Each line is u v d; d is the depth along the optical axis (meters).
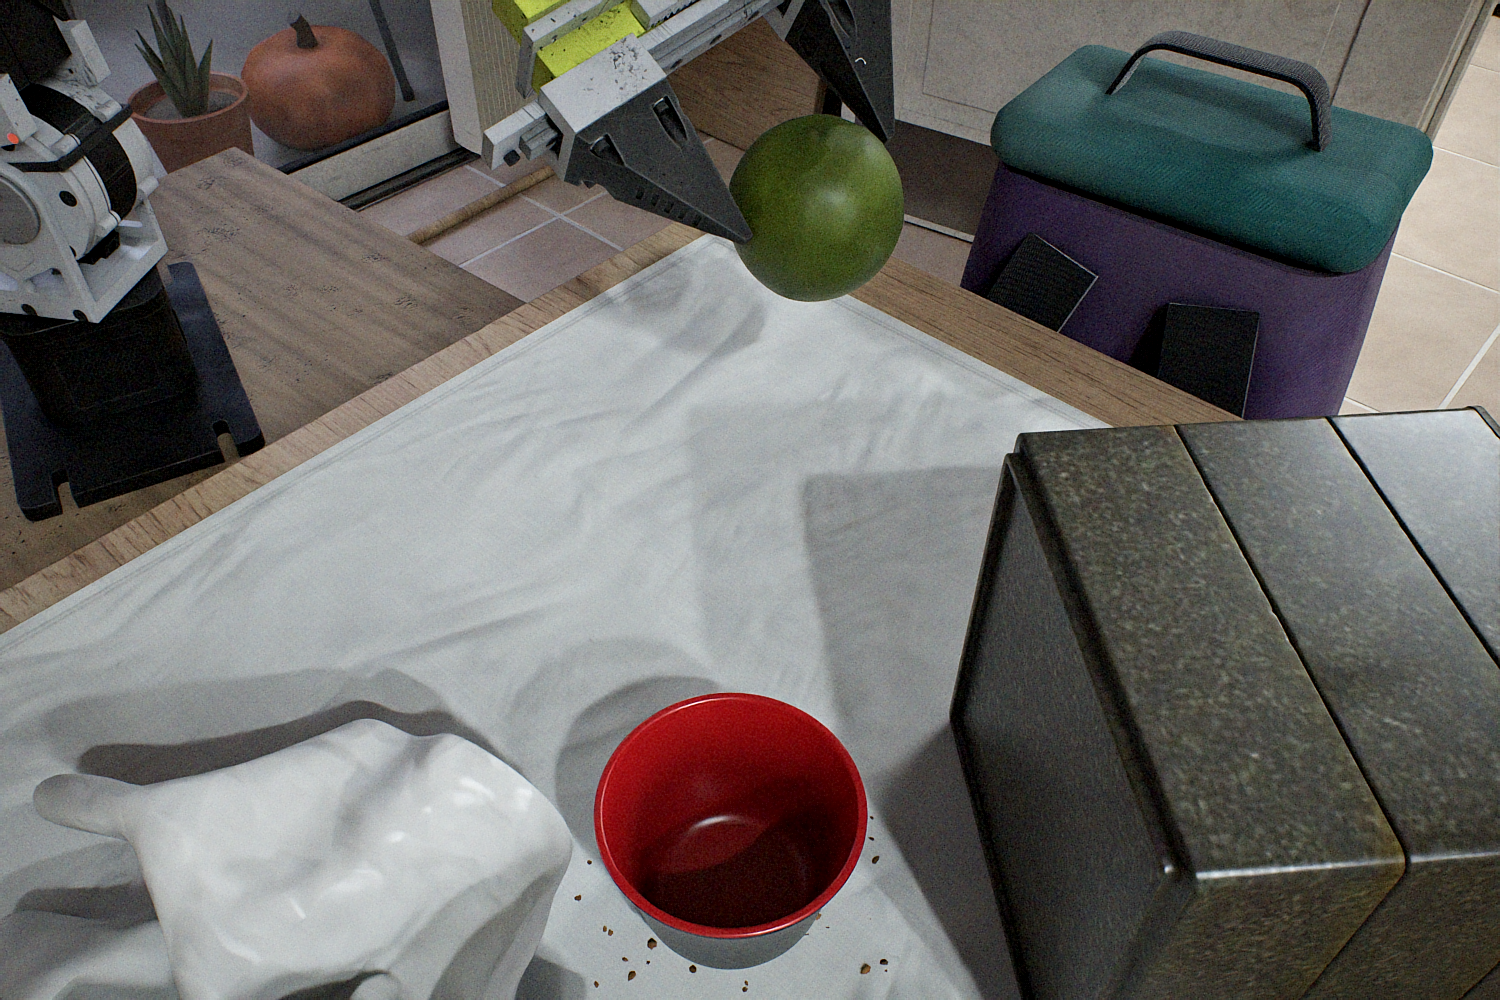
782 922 0.333
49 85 0.587
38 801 0.363
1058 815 0.334
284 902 0.337
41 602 0.494
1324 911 0.262
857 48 0.453
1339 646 0.292
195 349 0.718
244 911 0.333
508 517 0.532
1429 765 0.267
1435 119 1.672
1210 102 0.652
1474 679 0.285
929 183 2.054
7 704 0.454
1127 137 0.622
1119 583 0.307
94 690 0.460
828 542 0.524
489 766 0.371
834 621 0.490
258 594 0.497
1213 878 0.248
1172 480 0.336
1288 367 0.633
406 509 0.535
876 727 0.452
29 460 0.644
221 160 0.910
